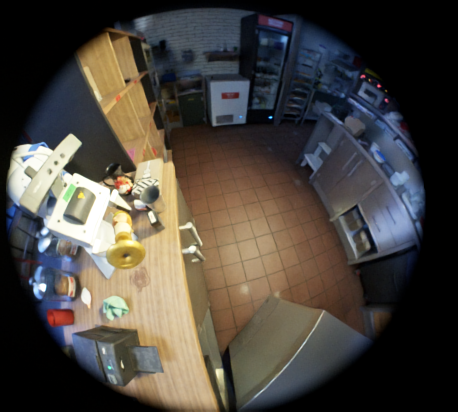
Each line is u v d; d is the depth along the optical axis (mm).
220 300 1102
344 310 896
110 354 181
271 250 1307
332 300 982
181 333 323
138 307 358
